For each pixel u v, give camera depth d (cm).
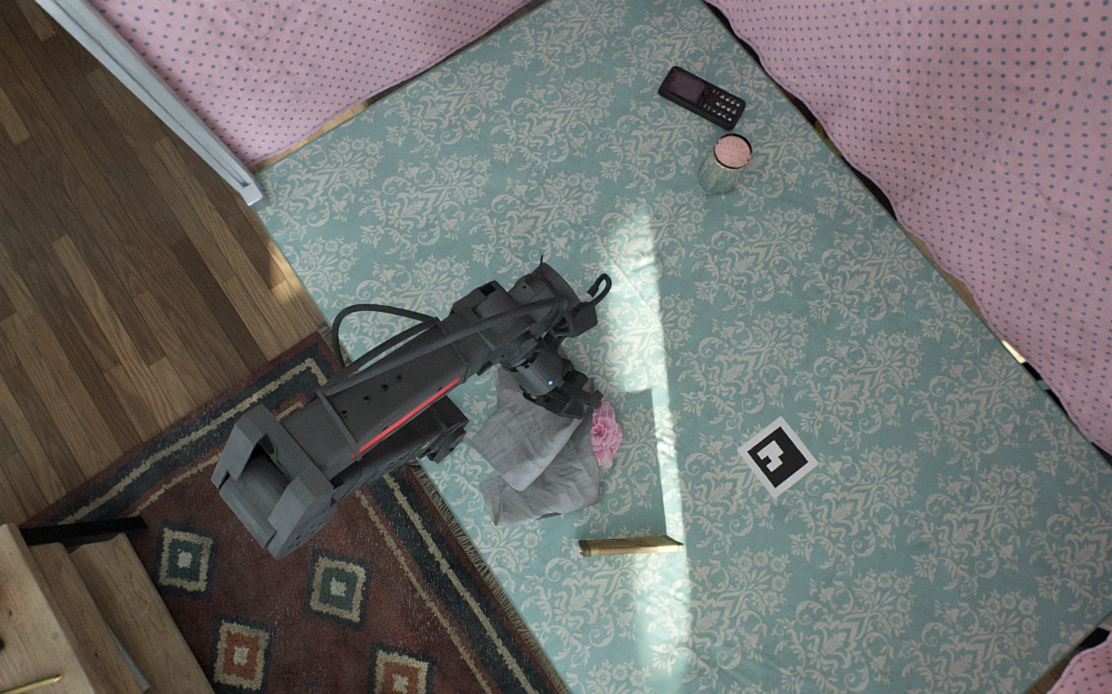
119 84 186.5
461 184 92.0
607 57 97.4
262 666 152.0
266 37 74.4
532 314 62.1
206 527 158.7
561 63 96.9
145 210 177.9
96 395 165.9
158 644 143.6
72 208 177.4
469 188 91.8
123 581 146.4
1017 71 66.0
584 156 93.5
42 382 166.3
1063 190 69.6
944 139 78.9
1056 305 77.9
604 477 83.1
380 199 91.1
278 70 79.5
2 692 110.2
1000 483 84.3
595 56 97.4
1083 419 84.8
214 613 154.3
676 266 90.0
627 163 93.4
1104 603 81.2
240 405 165.8
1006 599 81.0
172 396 166.4
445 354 52.2
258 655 152.5
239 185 87.2
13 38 189.0
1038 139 67.6
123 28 62.8
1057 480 84.6
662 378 86.3
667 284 89.4
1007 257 81.0
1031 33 62.5
